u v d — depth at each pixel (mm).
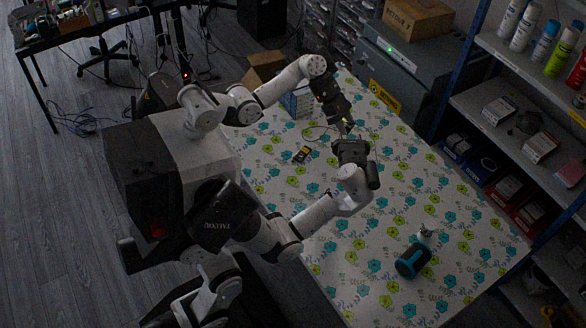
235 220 858
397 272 1377
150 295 2114
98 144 2786
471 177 2040
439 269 1386
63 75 3278
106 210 2443
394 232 1479
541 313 1924
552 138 1690
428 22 1966
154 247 1123
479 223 1511
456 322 2058
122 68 3339
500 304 2119
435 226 1394
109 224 2381
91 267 2196
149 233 1001
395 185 1618
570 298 1635
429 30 2016
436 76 1858
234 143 1733
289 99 1793
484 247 1443
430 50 1995
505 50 1565
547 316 1888
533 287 1977
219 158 946
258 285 1979
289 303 2119
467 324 2049
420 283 1352
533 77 1458
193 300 1768
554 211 1881
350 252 1424
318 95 1316
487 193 1973
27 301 2035
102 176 2608
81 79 3243
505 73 2059
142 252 1138
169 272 2205
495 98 1919
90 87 3178
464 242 1457
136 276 2179
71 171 2625
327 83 1291
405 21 1976
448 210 1547
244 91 1264
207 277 1462
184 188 904
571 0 1186
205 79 3260
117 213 2433
